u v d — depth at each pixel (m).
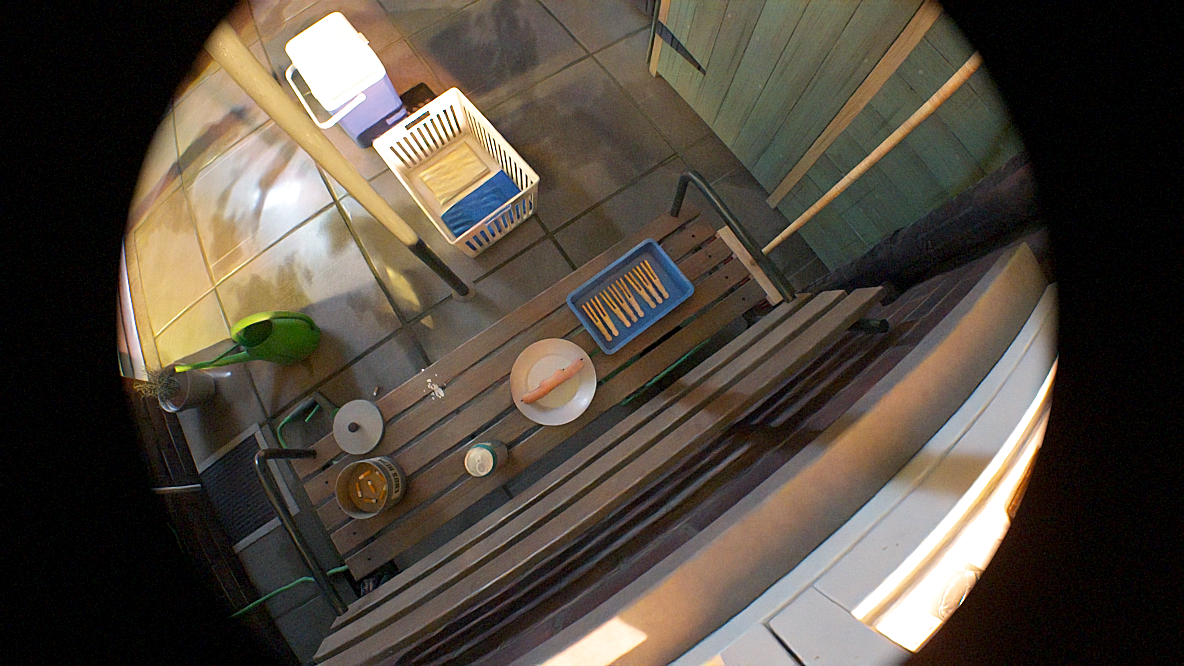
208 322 1.423
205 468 1.292
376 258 1.480
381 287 1.455
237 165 1.580
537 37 1.715
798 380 0.886
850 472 0.405
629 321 0.985
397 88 1.655
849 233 1.256
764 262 0.827
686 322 1.300
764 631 0.330
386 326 1.421
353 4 1.786
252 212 1.527
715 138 1.599
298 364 1.389
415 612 0.588
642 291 0.988
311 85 1.263
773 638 0.315
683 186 0.922
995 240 0.714
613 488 0.609
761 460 0.619
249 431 1.326
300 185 1.552
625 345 0.975
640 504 0.815
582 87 1.651
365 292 1.449
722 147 1.590
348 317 1.428
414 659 0.711
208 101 1.672
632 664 0.364
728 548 0.389
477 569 0.643
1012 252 0.477
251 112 1.643
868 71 0.886
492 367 0.962
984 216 0.623
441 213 1.516
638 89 1.651
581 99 1.637
